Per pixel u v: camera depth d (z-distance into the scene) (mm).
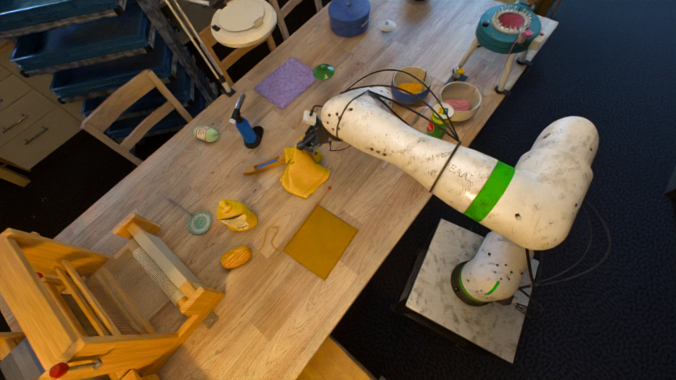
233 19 735
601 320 1442
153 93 1743
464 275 937
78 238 1068
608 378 1342
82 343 558
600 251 1579
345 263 940
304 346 849
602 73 2086
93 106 1723
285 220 1024
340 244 965
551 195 498
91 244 1053
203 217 1052
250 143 1152
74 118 2119
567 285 1522
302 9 2718
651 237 1585
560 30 2303
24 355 785
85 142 2258
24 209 2042
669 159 1765
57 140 2112
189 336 889
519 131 1945
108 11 1184
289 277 938
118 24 1454
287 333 868
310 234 989
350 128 631
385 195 1029
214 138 1178
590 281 1520
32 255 745
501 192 513
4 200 2092
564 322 1453
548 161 533
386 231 973
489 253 860
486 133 1961
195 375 843
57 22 1187
